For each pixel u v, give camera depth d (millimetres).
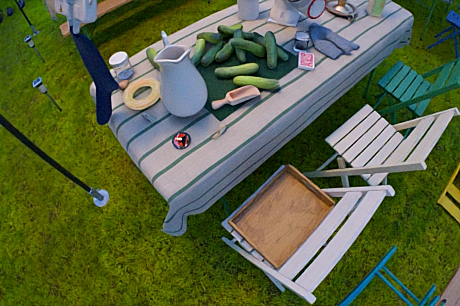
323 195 971
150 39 2370
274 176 1041
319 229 781
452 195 1331
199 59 993
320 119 1764
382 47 1119
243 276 1272
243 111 881
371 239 1314
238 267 1312
